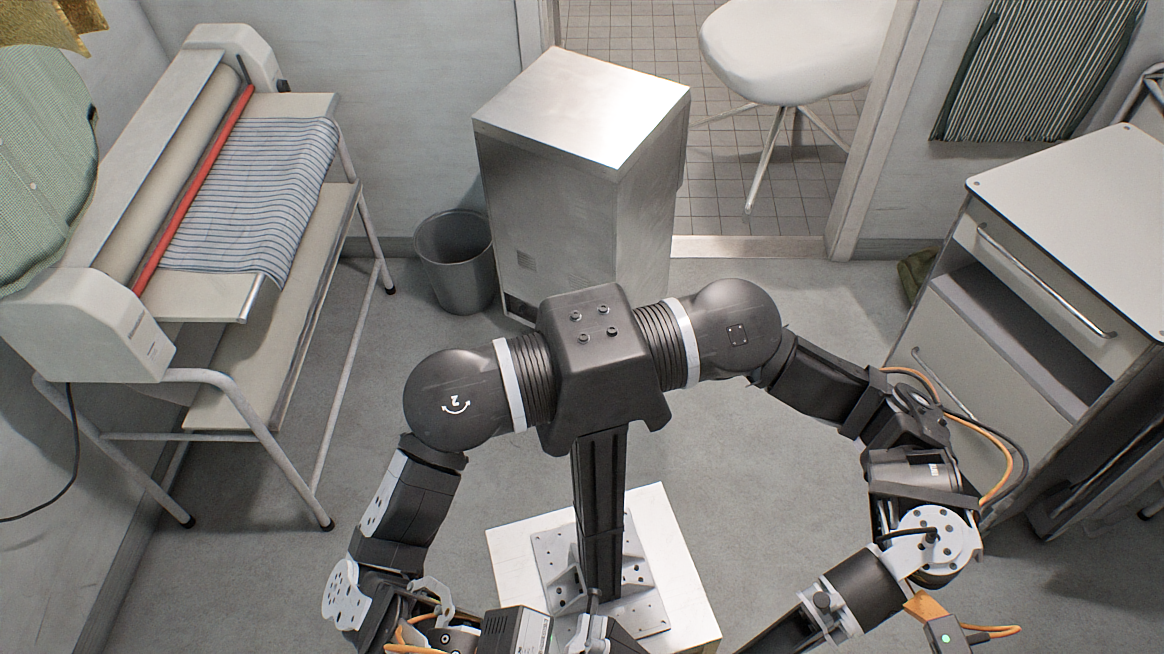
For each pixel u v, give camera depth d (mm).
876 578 602
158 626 1790
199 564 1886
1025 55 1843
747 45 2384
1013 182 1409
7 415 1476
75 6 611
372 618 632
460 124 2124
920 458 717
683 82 3189
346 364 2065
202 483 2032
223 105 1706
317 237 1952
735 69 2321
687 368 772
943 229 2373
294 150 1658
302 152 1643
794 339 824
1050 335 1513
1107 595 1770
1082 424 1372
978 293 1590
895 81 1954
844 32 2346
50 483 1590
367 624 634
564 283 1962
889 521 668
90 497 1713
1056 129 2004
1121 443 1715
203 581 1857
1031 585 1790
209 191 1578
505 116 1690
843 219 2354
